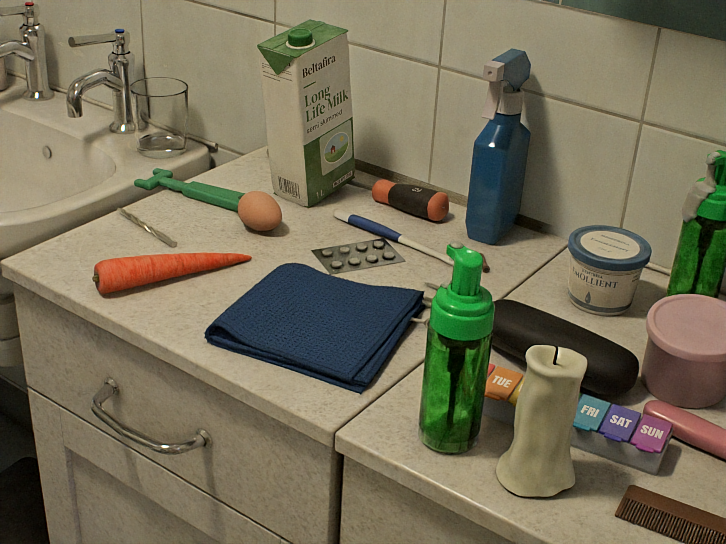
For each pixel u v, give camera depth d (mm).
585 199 1125
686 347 855
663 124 1037
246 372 898
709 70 988
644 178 1073
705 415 877
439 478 788
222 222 1148
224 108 1410
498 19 1104
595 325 997
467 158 1199
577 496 778
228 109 1406
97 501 1151
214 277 1040
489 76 1018
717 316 905
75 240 1093
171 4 1394
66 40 1560
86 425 1084
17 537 1813
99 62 1533
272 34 1306
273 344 920
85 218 1277
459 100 1174
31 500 1898
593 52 1053
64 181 1505
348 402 867
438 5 1143
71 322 1023
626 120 1060
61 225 1252
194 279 1034
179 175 1394
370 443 821
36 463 1989
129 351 980
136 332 947
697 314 906
